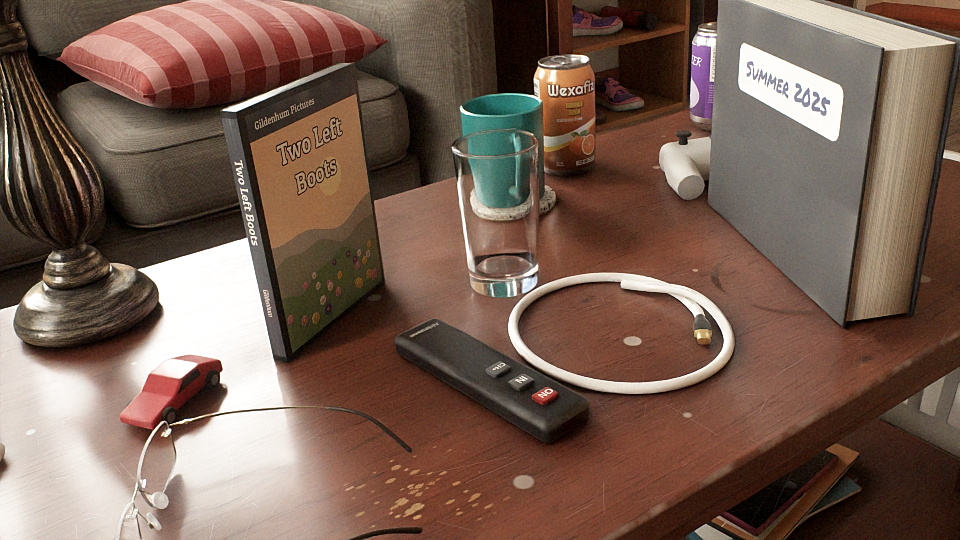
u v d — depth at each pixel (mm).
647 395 551
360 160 665
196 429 553
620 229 789
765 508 874
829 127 586
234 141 545
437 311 673
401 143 1430
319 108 609
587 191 882
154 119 1309
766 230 705
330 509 475
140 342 663
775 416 521
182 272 775
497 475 491
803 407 527
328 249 643
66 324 653
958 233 730
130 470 520
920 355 571
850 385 544
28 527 480
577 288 691
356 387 584
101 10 1615
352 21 1420
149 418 547
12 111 609
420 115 1485
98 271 677
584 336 622
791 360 575
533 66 2398
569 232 792
